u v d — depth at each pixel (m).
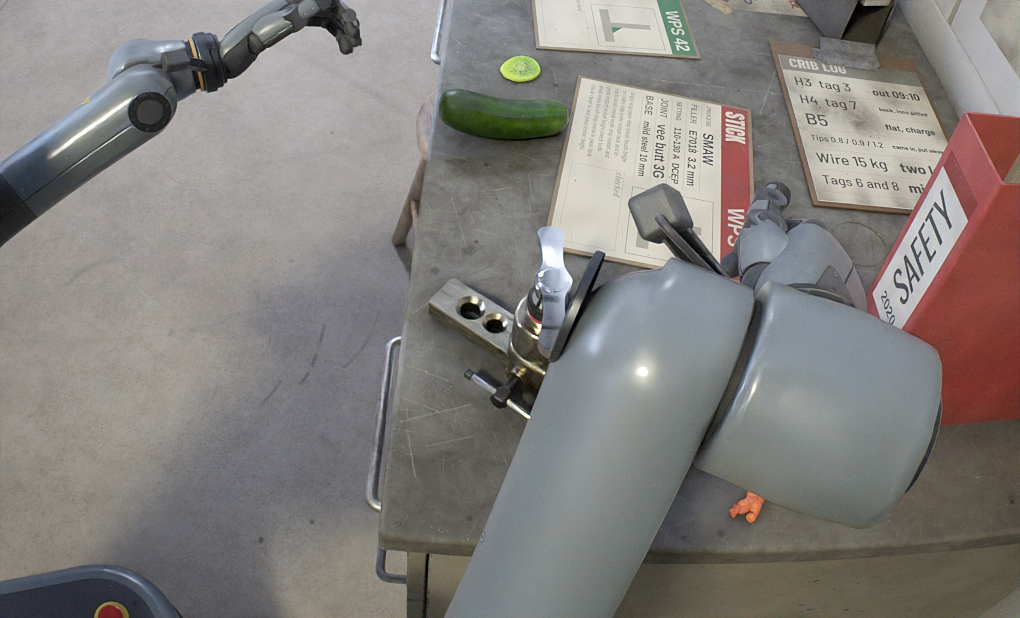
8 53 2.111
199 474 1.360
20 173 0.775
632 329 0.284
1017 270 0.632
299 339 1.615
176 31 2.288
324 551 1.296
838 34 1.246
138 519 1.270
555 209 0.936
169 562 1.224
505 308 0.827
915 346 0.286
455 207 0.921
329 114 2.124
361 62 2.299
